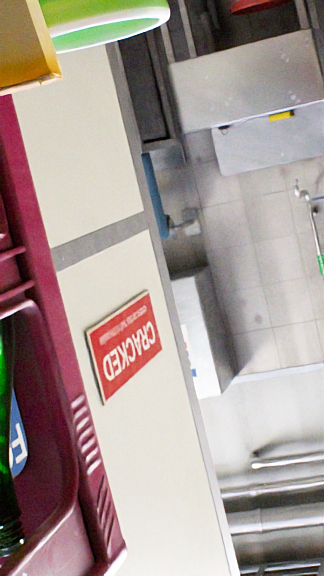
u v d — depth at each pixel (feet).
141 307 5.876
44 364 1.846
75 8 0.714
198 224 14.917
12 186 1.815
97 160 5.681
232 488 15.192
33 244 1.848
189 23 13.808
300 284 14.702
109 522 1.939
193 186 14.860
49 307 1.863
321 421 15.002
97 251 5.406
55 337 1.864
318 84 12.182
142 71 13.989
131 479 5.264
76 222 5.205
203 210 14.887
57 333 1.875
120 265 5.721
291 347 14.915
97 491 1.913
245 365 15.159
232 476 15.551
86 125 5.616
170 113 14.548
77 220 5.223
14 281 1.802
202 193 14.843
